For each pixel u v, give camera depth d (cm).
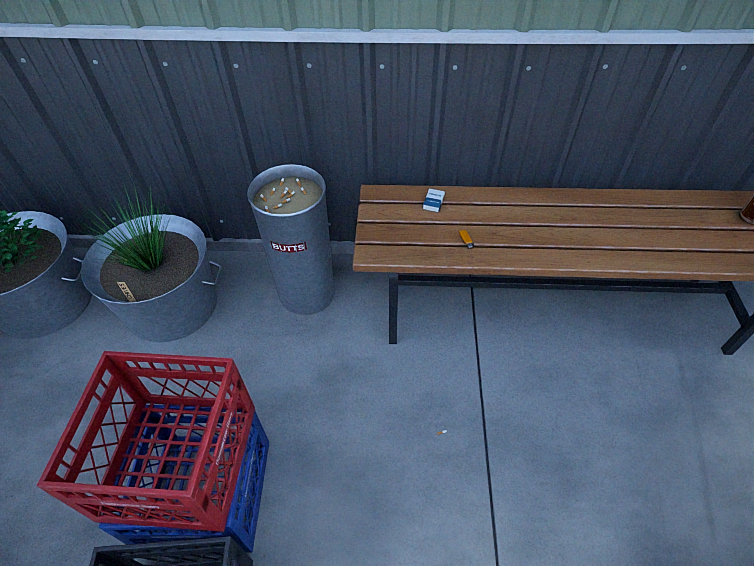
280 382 184.5
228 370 124.3
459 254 161.3
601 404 177.7
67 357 192.3
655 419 174.1
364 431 172.3
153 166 193.6
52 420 176.4
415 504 157.3
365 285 212.8
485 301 206.8
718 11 143.7
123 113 176.9
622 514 155.0
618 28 148.1
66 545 151.4
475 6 144.6
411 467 164.5
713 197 176.9
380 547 149.8
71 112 177.5
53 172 198.1
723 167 183.7
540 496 158.5
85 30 152.6
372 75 160.8
